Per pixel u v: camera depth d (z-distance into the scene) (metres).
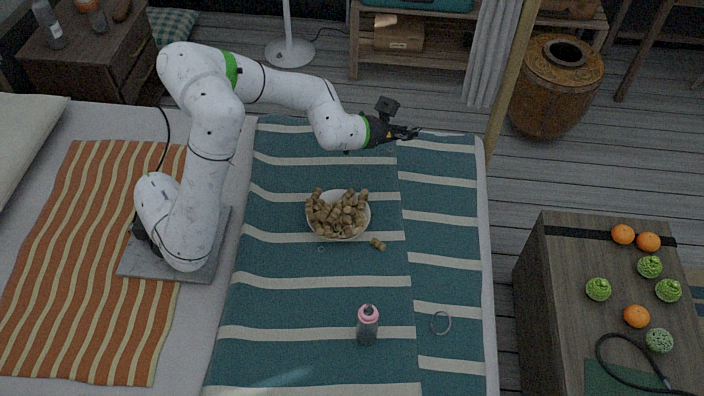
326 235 1.582
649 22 3.103
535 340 1.794
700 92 2.986
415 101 2.890
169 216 1.287
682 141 2.737
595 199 2.484
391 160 1.851
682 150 2.696
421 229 1.673
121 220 1.675
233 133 1.139
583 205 2.461
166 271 1.544
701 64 3.149
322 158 1.852
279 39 3.191
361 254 1.609
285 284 1.540
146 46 2.524
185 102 1.151
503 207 2.445
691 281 2.209
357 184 1.781
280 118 1.966
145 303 1.497
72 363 1.384
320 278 1.555
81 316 1.468
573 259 1.743
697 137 2.758
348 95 2.911
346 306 1.501
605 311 1.626
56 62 2.189
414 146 1.899
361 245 1.630
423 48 2.941
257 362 1.392
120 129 1.931
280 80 1.400
